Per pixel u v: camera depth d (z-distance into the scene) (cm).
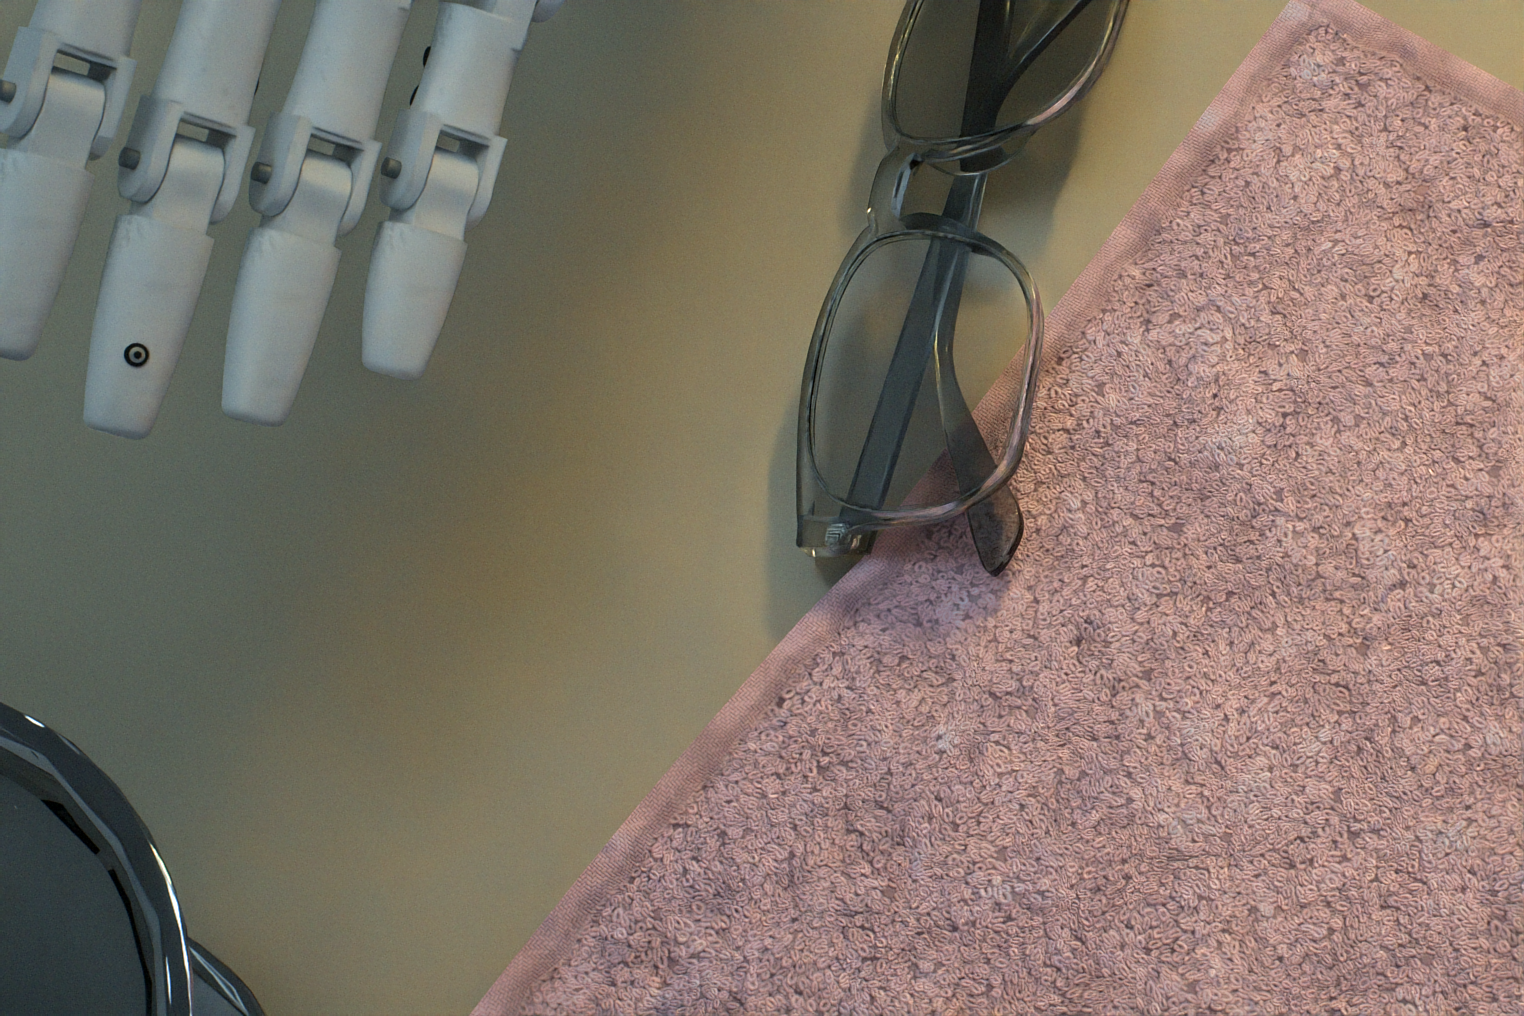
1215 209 62.1
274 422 51.7
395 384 63.1
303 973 58.7
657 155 64.4
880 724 58.8
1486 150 61.9
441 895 58.9
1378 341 60.6
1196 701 58.2
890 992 56.8
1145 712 58.3
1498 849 56.5
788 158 64.1
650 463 61.8
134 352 50.2
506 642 60.7
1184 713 58.2
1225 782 57.6
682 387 62.4
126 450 63.2
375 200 64.8
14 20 67.4
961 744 58.4
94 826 50.4
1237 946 56.4
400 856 59.3
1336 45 63.1
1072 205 62.9
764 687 59.3
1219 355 60.9
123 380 50.2
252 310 51.5
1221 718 58.1
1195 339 61.0
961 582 59.7
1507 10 63.4
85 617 61.9
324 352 63.6
